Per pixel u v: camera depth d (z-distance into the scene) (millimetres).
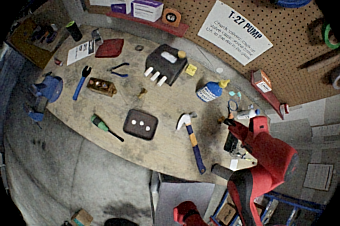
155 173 1059
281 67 292
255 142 224
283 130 772
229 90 628
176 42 514
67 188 843
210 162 514
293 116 505
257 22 203
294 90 324
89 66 439
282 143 149
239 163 562
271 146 168
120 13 298
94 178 1032
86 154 1068
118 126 439
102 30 487
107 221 856
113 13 290
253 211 122
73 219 603
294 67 234
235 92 641
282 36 177
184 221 419
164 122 492
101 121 400
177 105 521
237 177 199
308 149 570
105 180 1071
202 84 579
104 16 397
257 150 210
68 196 807
